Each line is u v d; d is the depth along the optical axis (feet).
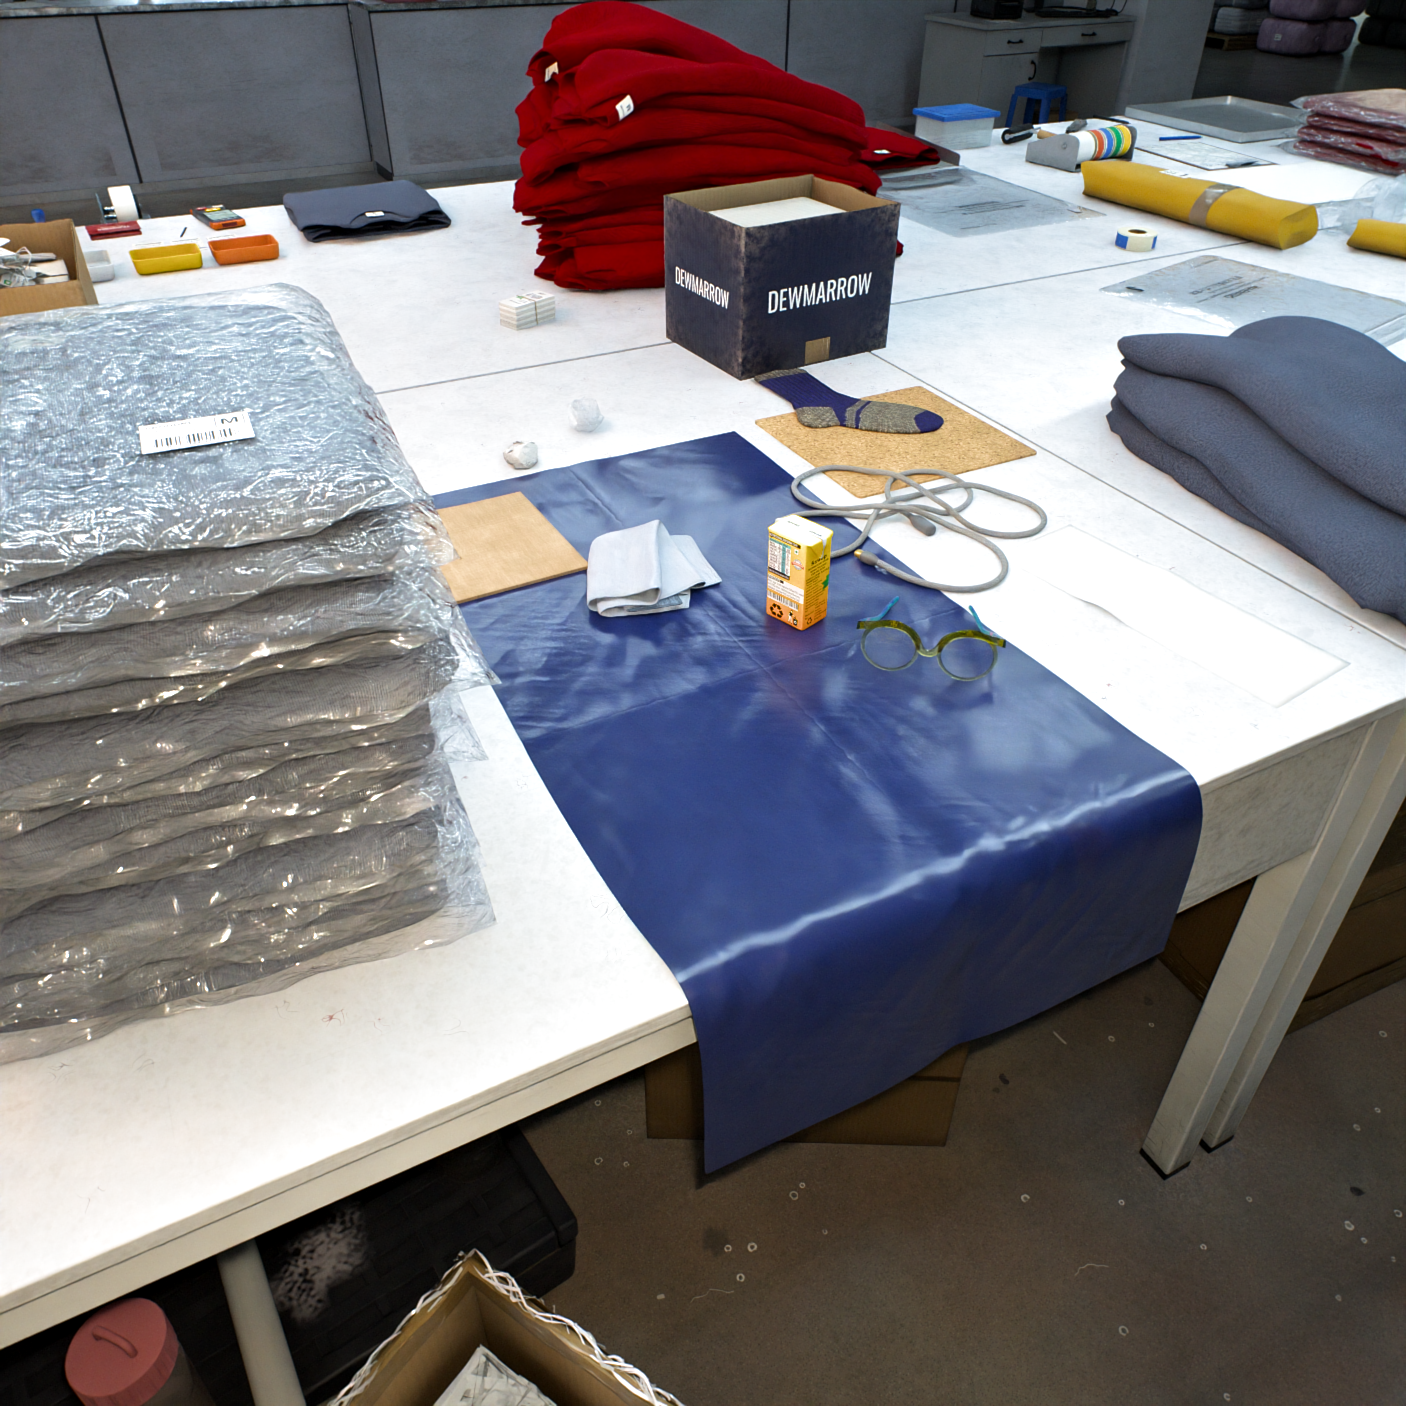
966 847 2.980
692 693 3.555
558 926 2.785
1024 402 5.495
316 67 21.002
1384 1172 5.438
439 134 21.248
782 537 3.707
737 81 6.652
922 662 3.707
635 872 2.931
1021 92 22.018
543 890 2.882
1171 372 4.807
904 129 25.804
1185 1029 6.094
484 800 3.154
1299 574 4.190
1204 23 24.145
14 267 5.390
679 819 3.094
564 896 2.866
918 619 3.910
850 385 5.654
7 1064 2.456
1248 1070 5.107
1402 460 4.131
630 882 2.903
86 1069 2.448
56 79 19.298
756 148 6.872
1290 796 3.714
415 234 7.825
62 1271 2.107
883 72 24.827
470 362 5.866
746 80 6.687
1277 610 3.988
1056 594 4.062
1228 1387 4.667
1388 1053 5.982
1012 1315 4.890
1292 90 31.139
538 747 3.337
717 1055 2.681
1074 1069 5.887
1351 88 31.497
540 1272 4.781
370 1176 2.487
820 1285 4.986
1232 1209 5.283
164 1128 2.336
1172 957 6.357
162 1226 2.173
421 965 2.684
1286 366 4.533
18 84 19.095
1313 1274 5.043
